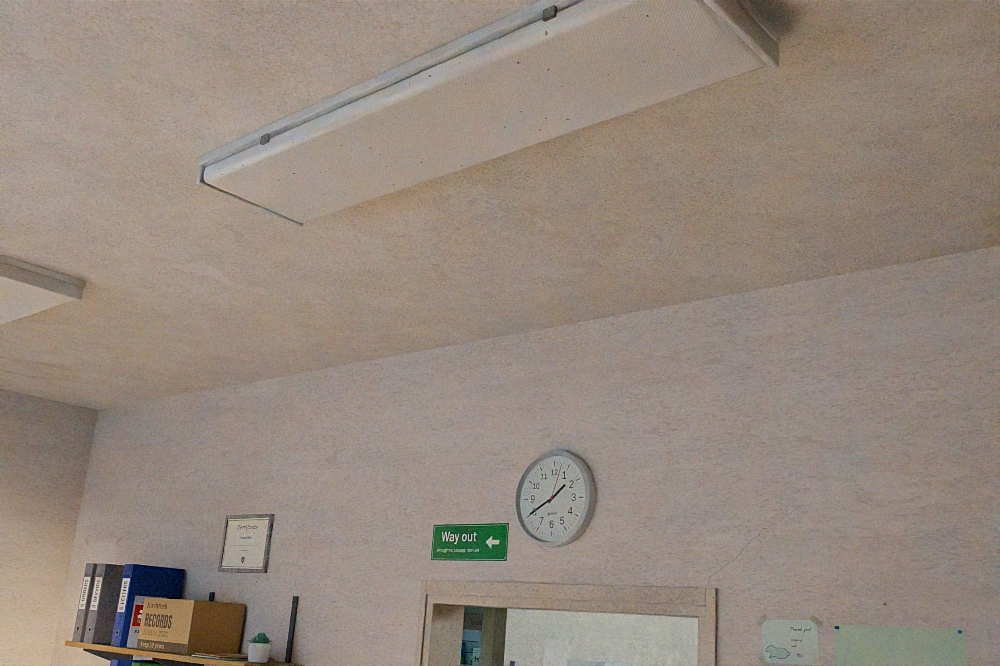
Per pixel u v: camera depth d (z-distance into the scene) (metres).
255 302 3.220
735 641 2.558
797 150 1.999
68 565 4.972
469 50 1.694
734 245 2.493
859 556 2.407
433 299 3.067
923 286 2.479
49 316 3.545
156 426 4.770
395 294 3.045
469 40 1.674
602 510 2.938
